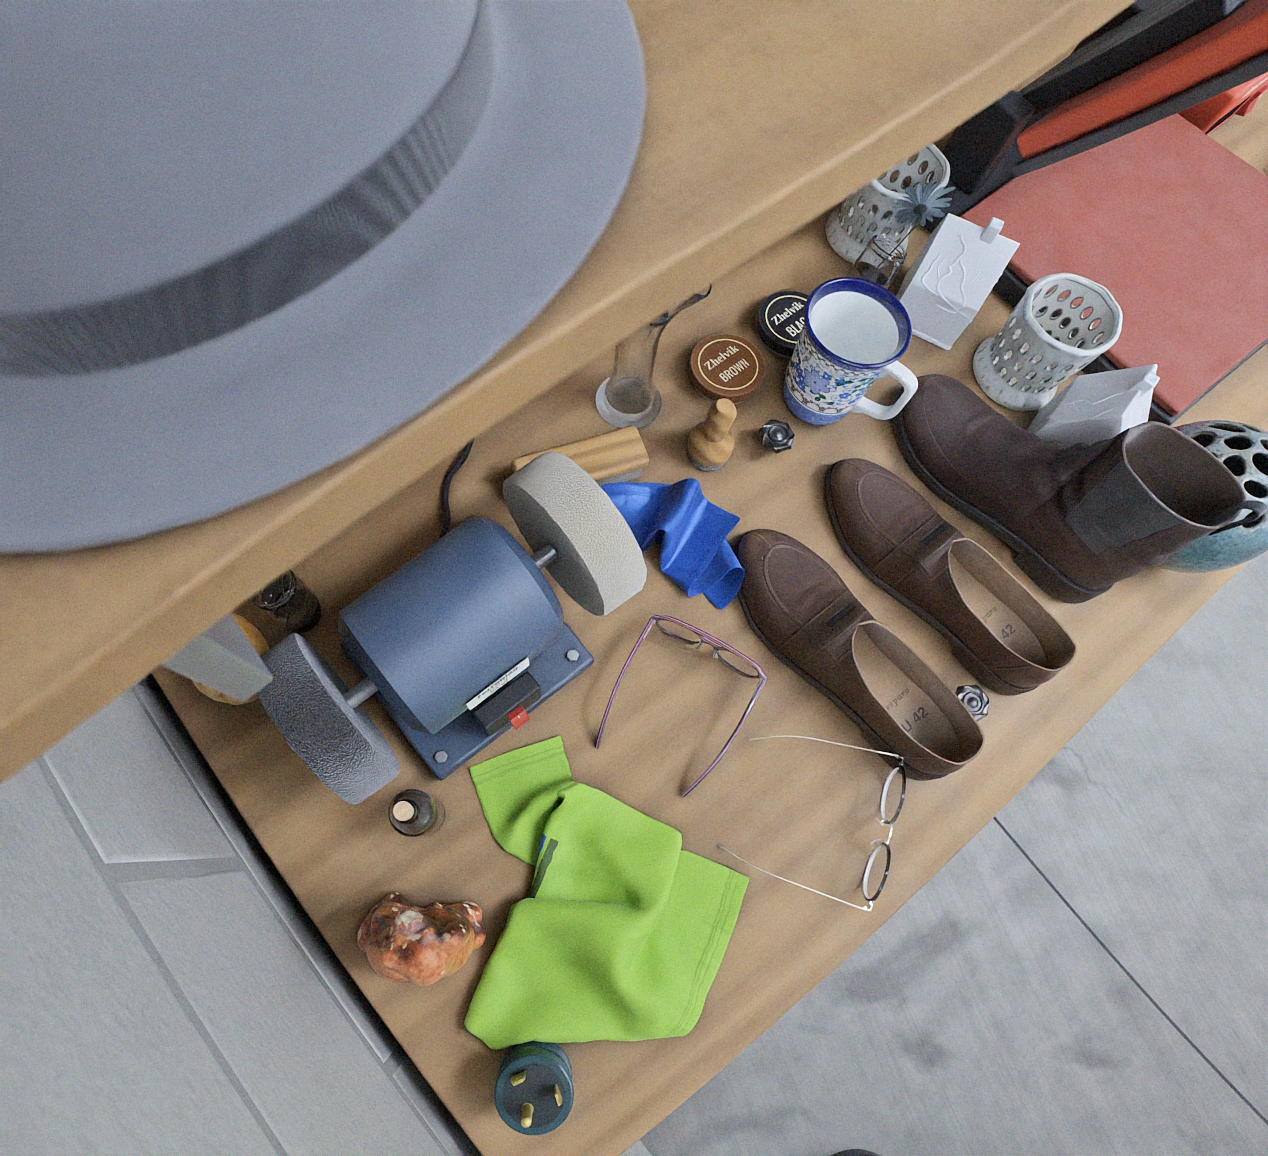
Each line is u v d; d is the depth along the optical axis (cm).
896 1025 144.6
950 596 67.2
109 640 18.1
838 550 74.6
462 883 66.7
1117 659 71.6
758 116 22.4
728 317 81.6
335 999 64.2
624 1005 61.1
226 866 63.3
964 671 71.4
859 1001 145.9
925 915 150.1
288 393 18.8
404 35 16.1
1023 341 71.4
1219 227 80.3
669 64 23.0
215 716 70.5
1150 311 77.4
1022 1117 139.8
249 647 35.9
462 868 67.0
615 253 20.9
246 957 54.7
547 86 21.6
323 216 17.3
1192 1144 138.6
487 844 67.5
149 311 17.0
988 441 70.3
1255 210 80.8
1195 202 81.2
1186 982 146.0
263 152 15.3
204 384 18.8
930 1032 144.1
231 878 62.4
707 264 22.3
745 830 67.7
